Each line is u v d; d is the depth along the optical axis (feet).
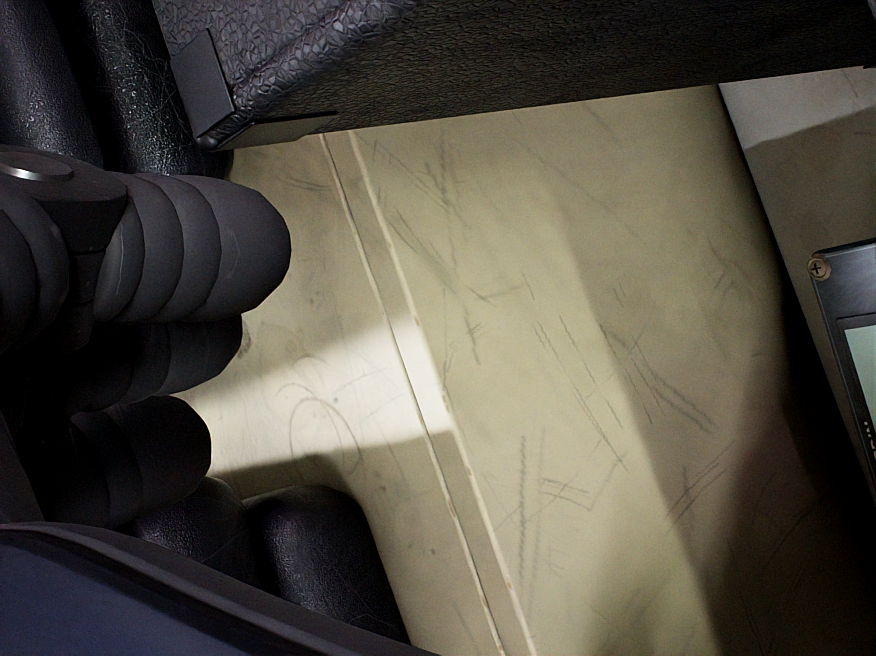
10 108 1.716
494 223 1.680
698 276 1.830
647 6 0.997
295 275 1.791
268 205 0.336
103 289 0.303
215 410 2.091
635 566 1.664
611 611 1.630
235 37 1.012
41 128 1.715
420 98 1.114
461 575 1.643
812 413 1.876
